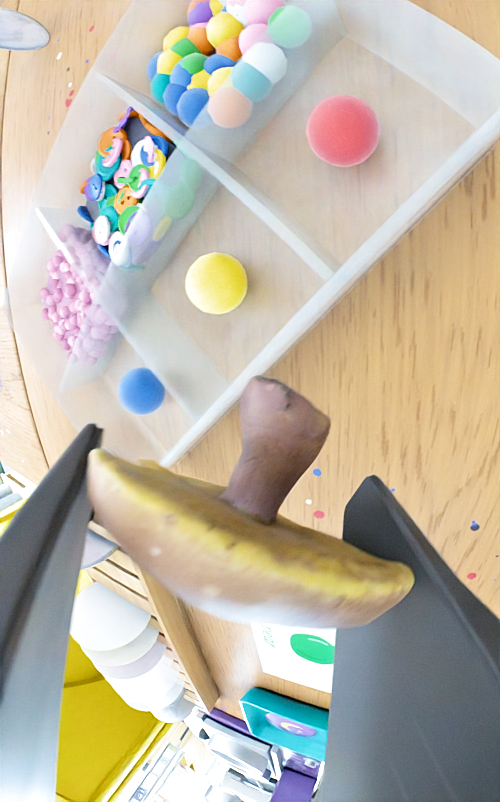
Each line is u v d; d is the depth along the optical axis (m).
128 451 0.182
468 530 0.114
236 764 0.271
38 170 0.156
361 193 0.098
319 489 0.136
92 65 0.122
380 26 0.077
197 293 0.103
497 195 0.082
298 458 0.053
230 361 0.135
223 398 0.142
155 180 0.104
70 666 0.464
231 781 0.435
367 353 0.113
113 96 0.123
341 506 0.134
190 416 0.153
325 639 0.164
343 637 0.056
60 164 0.147
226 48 0.085
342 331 0.114
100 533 0.181
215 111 0.091
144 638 0.195
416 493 0.119
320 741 0.225
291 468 0.053
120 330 0.157
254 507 0.052
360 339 0.112
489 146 0.079
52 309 0.150
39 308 0.185
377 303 0.107
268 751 0.247
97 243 0.138
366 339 0.111
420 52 0.076
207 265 0.101
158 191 0.109
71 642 0.486
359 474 0.126
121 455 0.186
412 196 0.093
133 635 0.177
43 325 0.187
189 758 3.038
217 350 0.136
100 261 0.132
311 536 0.052
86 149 0.137
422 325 0.103
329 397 0.123
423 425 0.111
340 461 0.128
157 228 0.113
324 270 0.111
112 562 0.193
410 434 0.114
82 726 0.417
